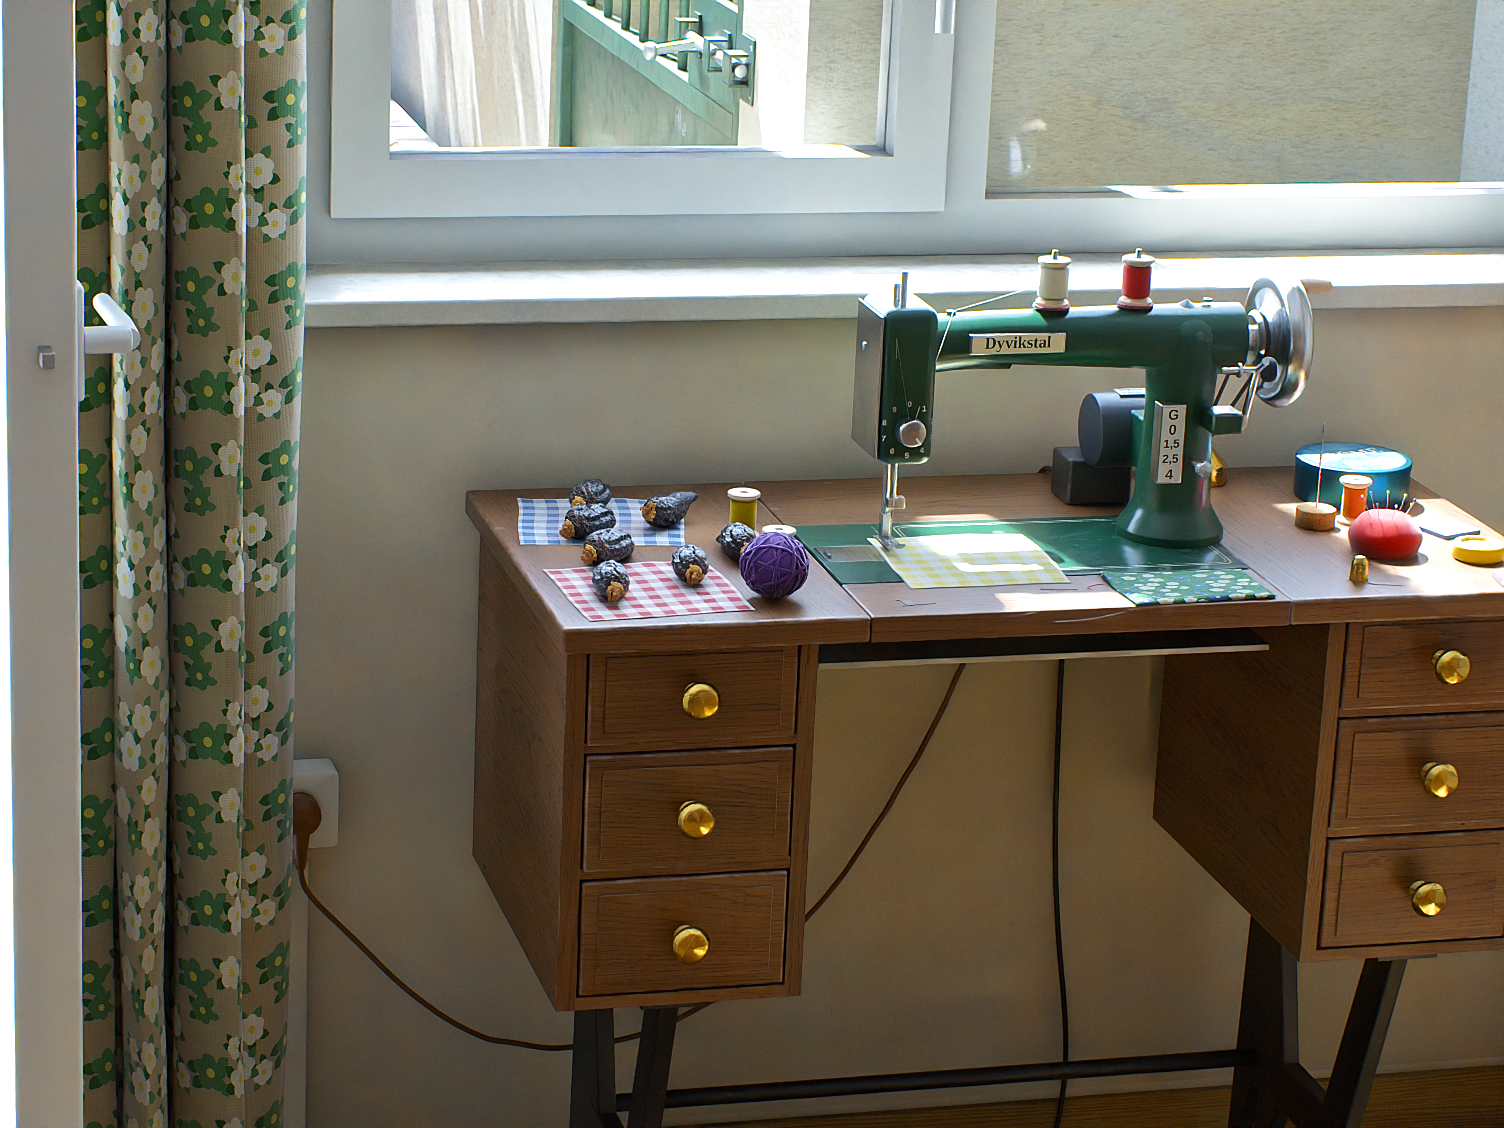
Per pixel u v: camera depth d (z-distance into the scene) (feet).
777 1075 12.784
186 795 11.245
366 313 11.530
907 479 12.135
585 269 12.067
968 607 10.854
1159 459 11.448
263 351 10.901
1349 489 11.809
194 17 10.535
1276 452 12.593
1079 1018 13.018
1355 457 12.109
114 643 11.058
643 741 10.763
